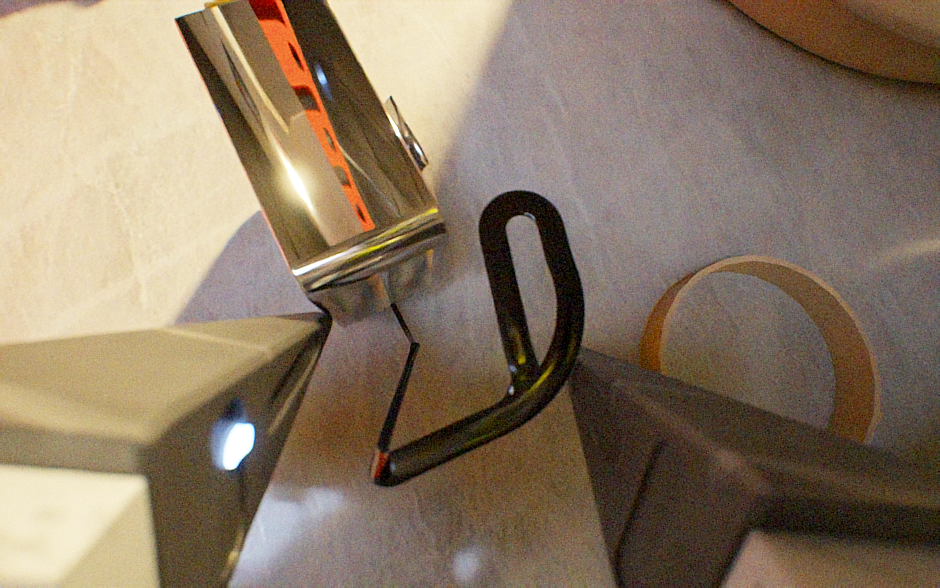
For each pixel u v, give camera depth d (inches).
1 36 5.66
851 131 6.70
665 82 6.55
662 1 6.89
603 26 6.67
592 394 3.12
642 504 2.29
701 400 2.51
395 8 6.36
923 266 6.29
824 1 6.14
